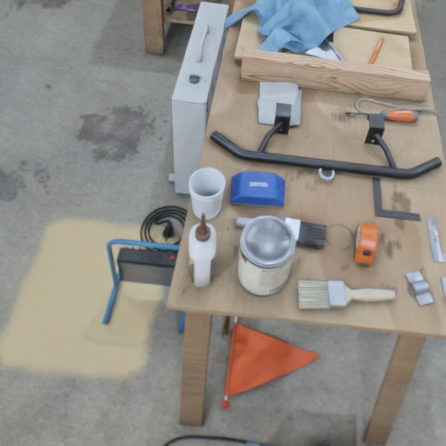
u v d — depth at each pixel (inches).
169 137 91.11
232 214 48.80
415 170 53.54
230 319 70.63
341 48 65.52
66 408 61.48
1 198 79.53
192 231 42.21
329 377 66.89
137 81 99.67
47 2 113.25
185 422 61.30
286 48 64.19
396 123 59.19
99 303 70.21
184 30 111.63
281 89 60.41
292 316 42.80
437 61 113.49
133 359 65.87
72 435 59.71
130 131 91.12
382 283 45.63
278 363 66.90
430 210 51.47
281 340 69.43
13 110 91.59
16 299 69.48
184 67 73.54
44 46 103.63
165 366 65.75
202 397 59.00
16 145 86.55
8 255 73.50
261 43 64.54
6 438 58.84
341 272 45.94
